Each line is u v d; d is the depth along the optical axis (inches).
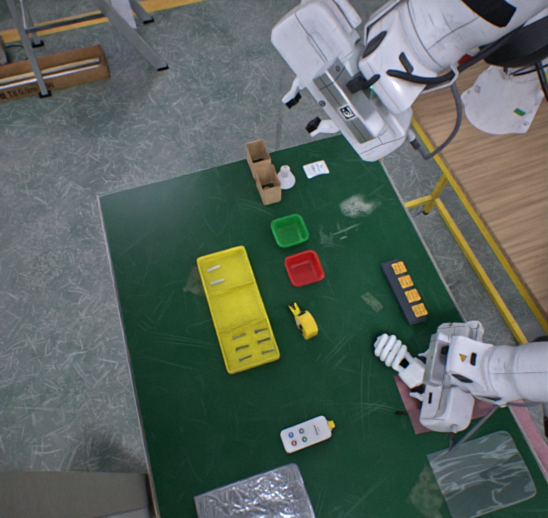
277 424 33.44
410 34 16.37
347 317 36.88
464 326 31.41
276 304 37.42
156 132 85.07
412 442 32.82
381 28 16.76
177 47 94.68
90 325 69.18
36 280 72.46
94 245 75.03
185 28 97.12
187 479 31.95
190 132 84.99
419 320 36.23
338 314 37.00
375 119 18.51
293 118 86.17
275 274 38.57
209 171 43.19
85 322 69.39
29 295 71.38
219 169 43.28
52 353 67.40
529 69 36.89
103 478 24.93
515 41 18.22
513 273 37.92
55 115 87.12
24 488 17.01
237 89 89.48
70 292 71.52
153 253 39.54
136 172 81.22
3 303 70.85
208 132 84.94
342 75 17.49
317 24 18.22
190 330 36.56
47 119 86.71
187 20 98.19
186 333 36.45
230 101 88.16
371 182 42.46
